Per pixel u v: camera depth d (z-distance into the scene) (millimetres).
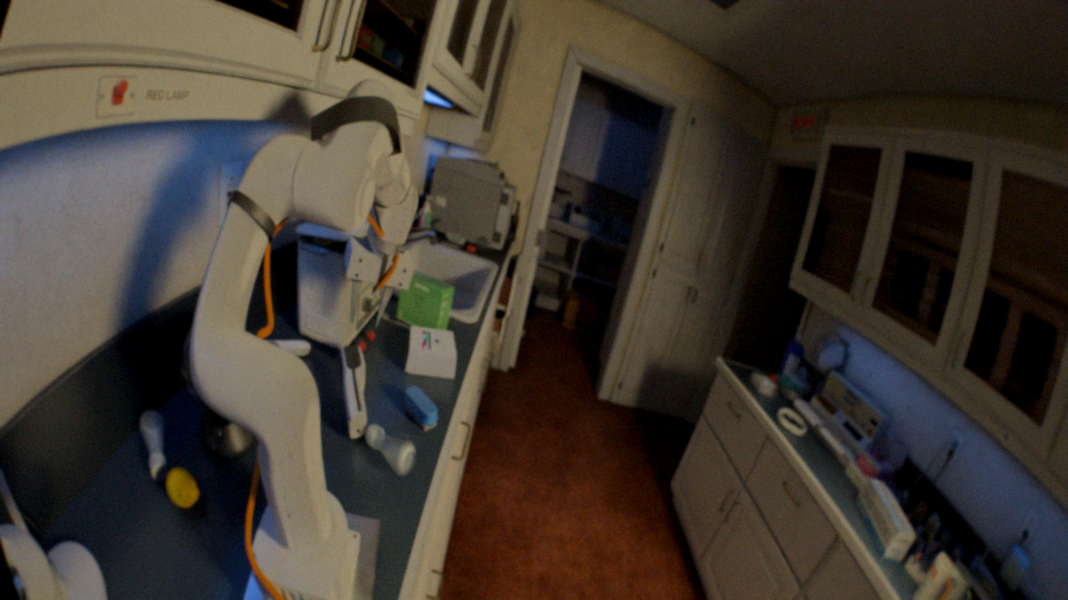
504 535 1425
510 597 1160
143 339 266
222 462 343
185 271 384
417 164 1752
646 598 1297
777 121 2256
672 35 2108
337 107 302
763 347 2657
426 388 777
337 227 316
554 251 4557
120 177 184
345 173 295
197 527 234
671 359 2714
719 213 2434
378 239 540
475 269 1744
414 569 401
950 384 580
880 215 1016
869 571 541
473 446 1866
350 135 303
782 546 944
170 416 315
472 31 1123
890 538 545
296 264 804
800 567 824
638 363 2705
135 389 240
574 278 4663
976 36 363
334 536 307
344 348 665
